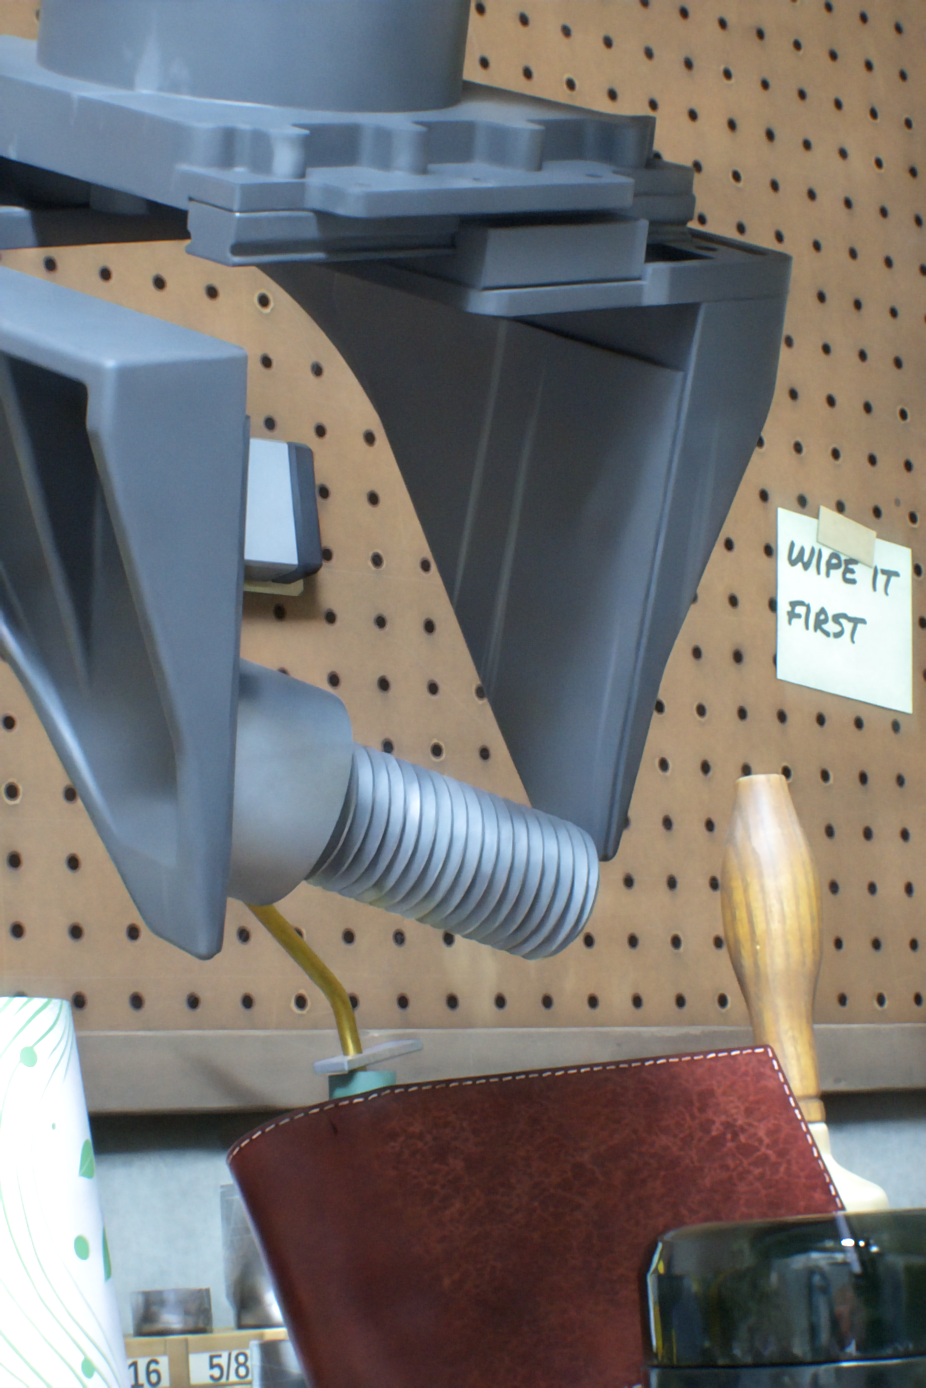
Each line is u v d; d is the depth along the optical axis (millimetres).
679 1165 627
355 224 382
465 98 423
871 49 1540
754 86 1478
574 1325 593
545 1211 608
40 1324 719
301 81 394
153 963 1174
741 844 797
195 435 365
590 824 441
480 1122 616
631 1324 598
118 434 357
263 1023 1202
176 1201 1181
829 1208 634
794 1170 637
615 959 1325
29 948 1140
